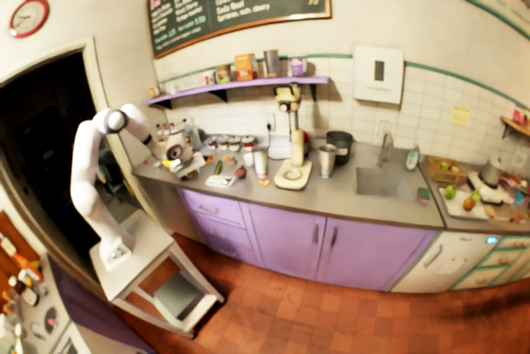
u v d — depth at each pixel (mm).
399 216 697
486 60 436
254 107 1295
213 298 1086
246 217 1043
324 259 1033
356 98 913
